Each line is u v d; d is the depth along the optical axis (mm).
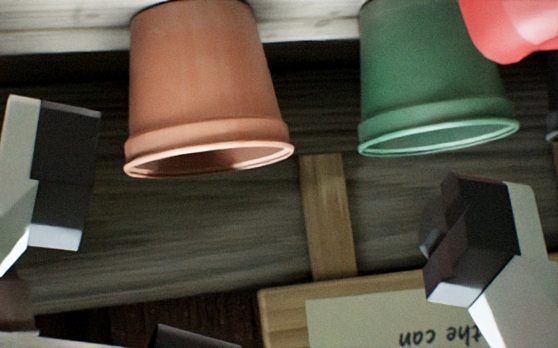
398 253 691
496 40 401
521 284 172
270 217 668
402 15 542
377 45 550
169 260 644
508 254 172
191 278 647
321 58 679
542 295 169
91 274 629
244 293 703
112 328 675
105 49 589
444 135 605
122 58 613
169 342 133
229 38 513
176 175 572
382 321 662
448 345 673
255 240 663
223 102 502
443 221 185
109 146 644
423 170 705
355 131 695
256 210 666
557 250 748
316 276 665
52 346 129
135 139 512
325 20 592
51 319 663
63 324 665
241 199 664
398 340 663
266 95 520
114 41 576
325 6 563
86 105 644
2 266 161
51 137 159
